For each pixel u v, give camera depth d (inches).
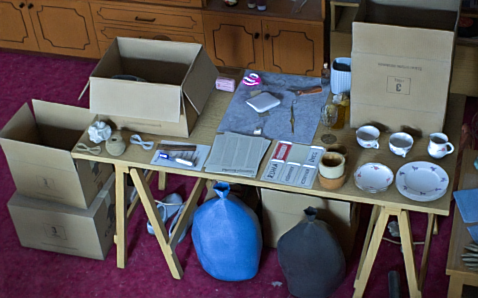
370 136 126.50
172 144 129.25
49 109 148.74
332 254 134.13
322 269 134.96
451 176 119.38
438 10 122.93
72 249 152.42
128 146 129.81
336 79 133.22
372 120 127.08
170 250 142.62
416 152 123.85
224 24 179.72
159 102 125.27
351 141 126.84
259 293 143.65
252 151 126.10
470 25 170.23
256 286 144.88
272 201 143.27
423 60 117.20
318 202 139.98
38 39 199.16
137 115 126.74
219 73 143.03
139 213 160.84
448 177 119.26
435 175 118.08
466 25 170.33
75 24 192.52
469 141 155.13
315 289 138.08
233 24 179.14
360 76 122.26
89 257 152.74
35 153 140.55
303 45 177.35
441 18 123.65
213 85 132.17
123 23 188.06
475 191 133.64
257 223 139.79
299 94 136.71
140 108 126.34
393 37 116.13
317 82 138.88
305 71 181.80
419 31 114.24
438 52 115.60
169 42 133.20
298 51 178.78
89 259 152.61
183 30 184.28
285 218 145.21
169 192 164.75
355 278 144.64
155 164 126.05
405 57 117.77
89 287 147.48
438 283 142.47
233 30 180.21
